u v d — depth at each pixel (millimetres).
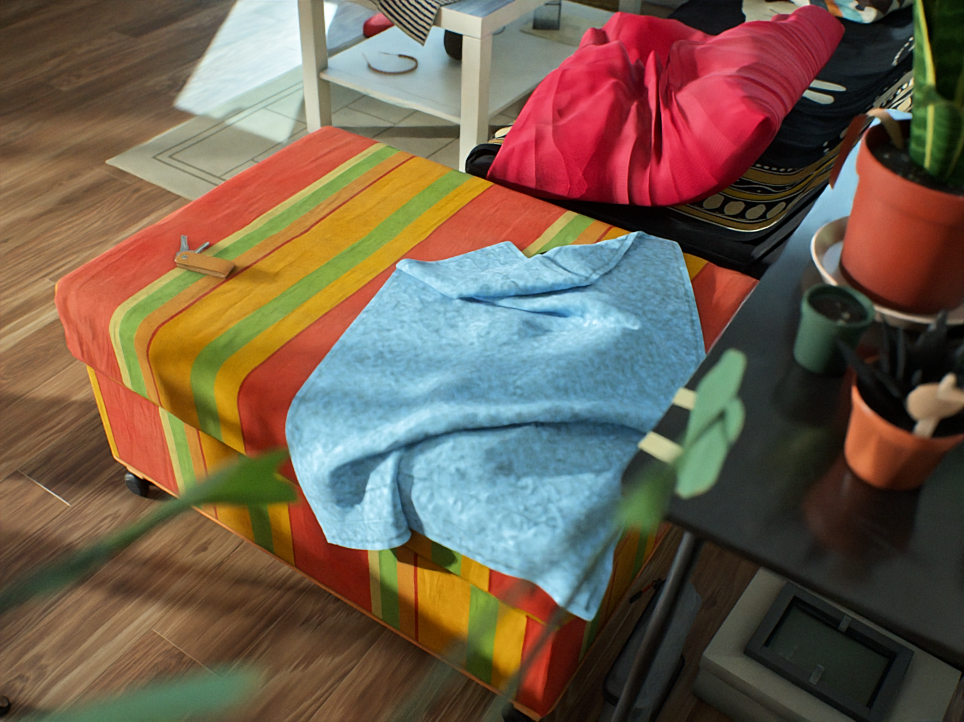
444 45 2484
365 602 1286
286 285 1285
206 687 230
